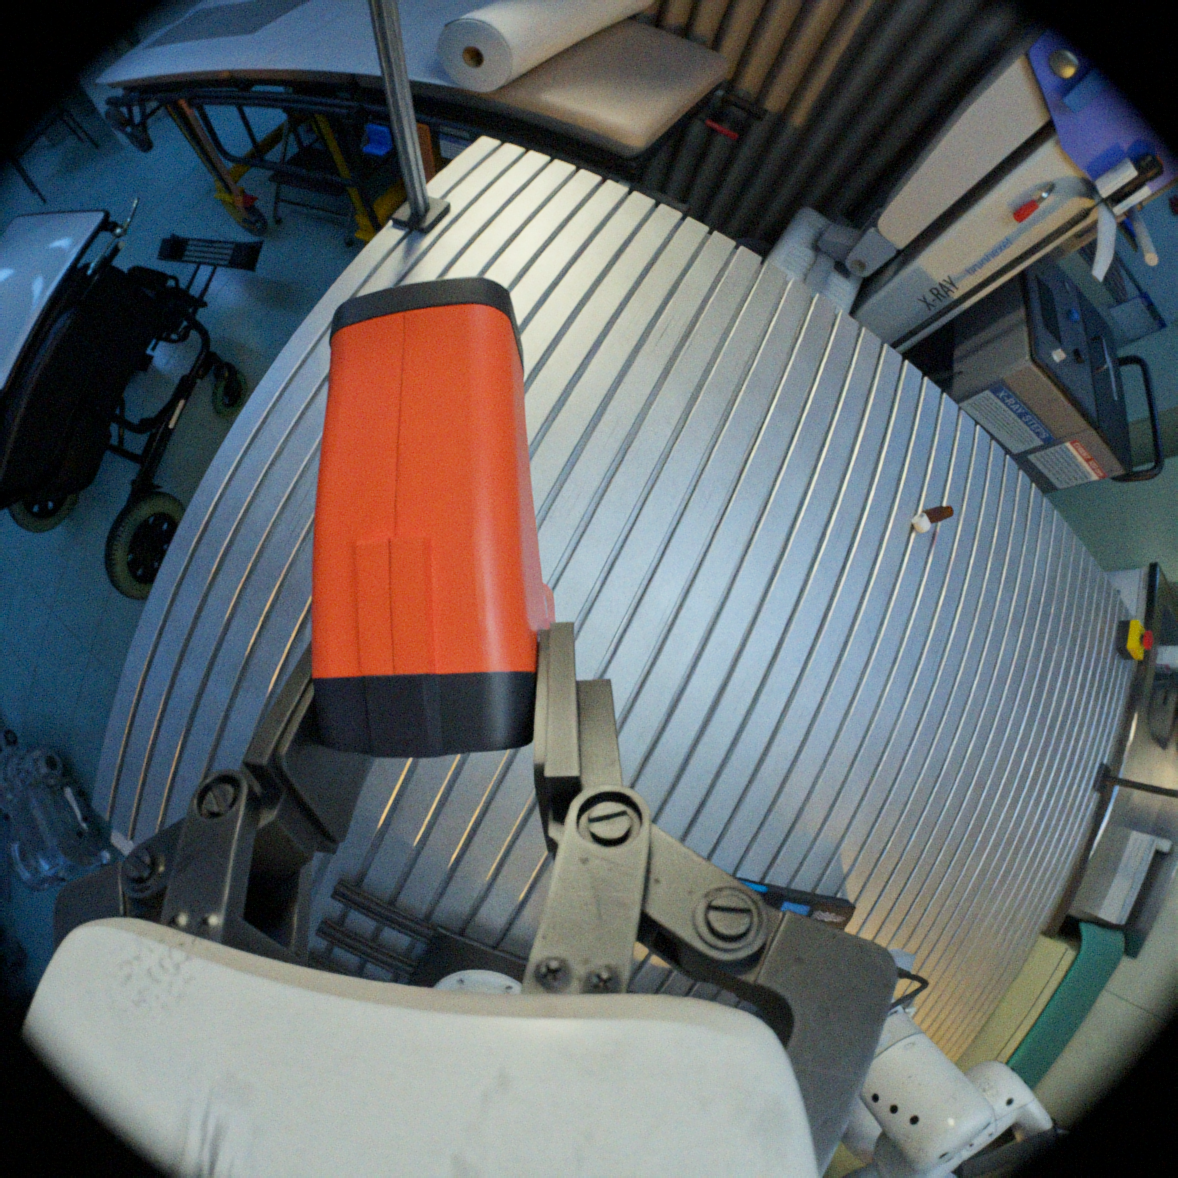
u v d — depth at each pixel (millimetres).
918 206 591
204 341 944
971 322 777
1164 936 454
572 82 552
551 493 512
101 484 1110
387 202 1041
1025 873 571
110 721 402
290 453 463
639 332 528
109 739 399
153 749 421
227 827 56
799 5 481
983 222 526
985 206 497
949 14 315
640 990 469
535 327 511
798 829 511
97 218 464
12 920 818
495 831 465
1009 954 560
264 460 458
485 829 464
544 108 559
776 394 552
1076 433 660
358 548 75
